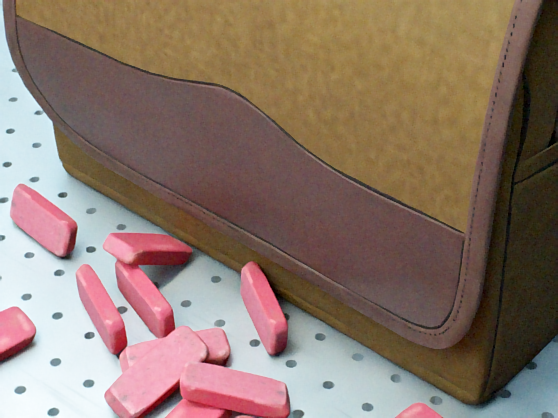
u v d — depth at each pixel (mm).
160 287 779
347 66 619
